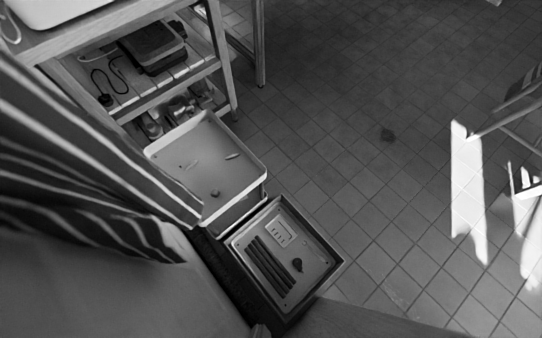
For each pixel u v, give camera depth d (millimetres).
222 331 709
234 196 982
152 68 1020
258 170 1031
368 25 2024
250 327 1117
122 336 321
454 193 1400
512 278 1211
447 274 1218
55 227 257
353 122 1608
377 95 1706
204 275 1024
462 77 1784
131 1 685
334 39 1950
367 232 1304
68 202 356
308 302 1165
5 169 264
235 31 1989
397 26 2020
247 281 1202
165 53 1006
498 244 1280
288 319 1036
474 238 1293
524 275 1217
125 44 1013
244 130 1577
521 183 1428
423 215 1344
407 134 1569
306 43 1929
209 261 1197
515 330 1118
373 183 1424
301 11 2099
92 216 267
